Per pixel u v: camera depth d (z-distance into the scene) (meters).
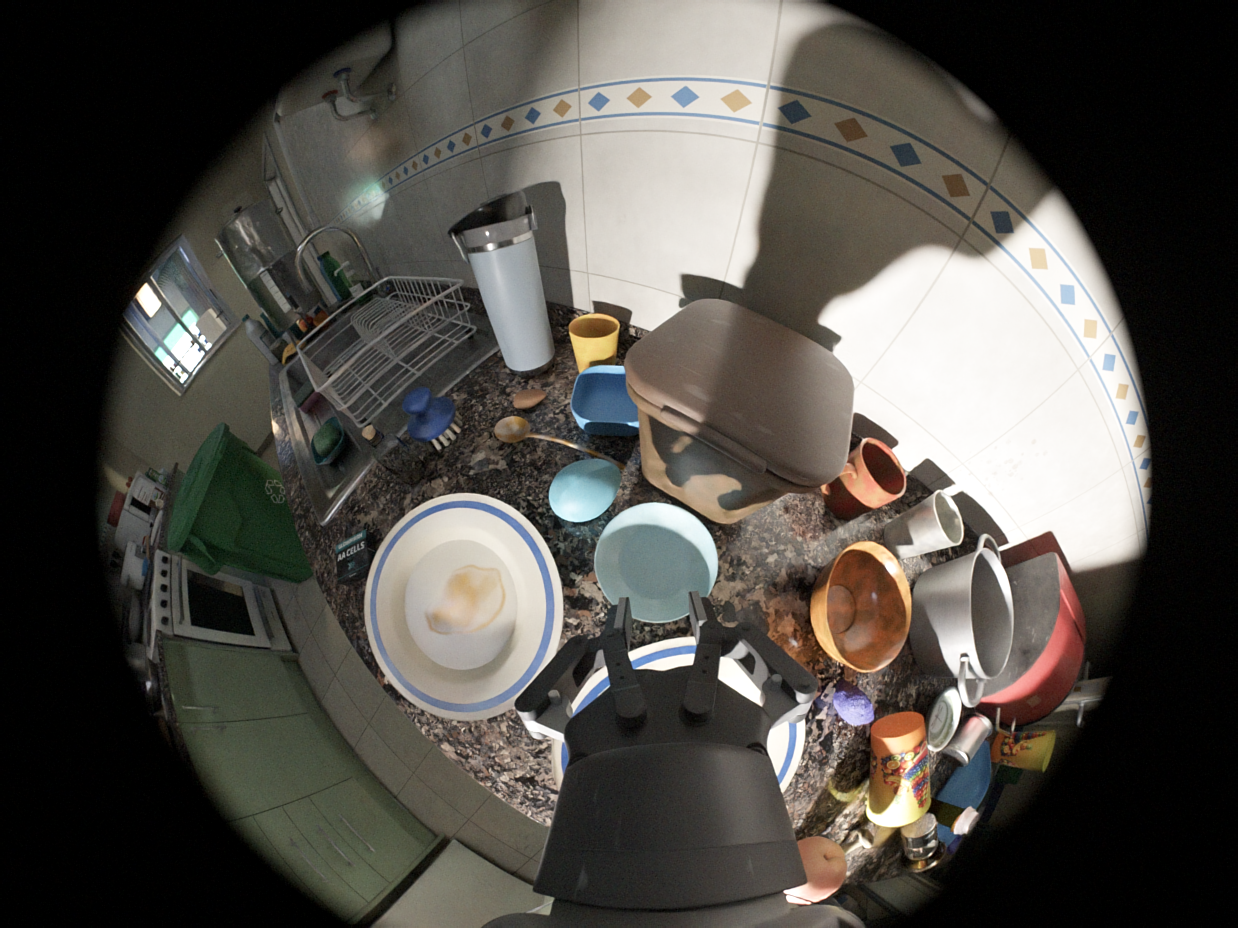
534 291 0.276
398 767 0.584
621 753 0.054
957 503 0.229
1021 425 0.106
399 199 0.297
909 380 0.196
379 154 0.184
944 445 0.205
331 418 0.339
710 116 0.102
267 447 1.405
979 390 0.135
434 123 0.139
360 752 0.568
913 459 0.252
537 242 0.317
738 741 0.066
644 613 0.230
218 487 0.385
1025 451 0.111
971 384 0.139
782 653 0.103
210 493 0.343
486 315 0.491
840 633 0.220
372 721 0.674
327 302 1.405
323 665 0.746
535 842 0.494
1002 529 0.177
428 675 0.190
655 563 0.263
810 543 0.275
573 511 0.244
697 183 0.170
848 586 0.243
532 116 0.137
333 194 0.293
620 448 0.329
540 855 0.454
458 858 0.323
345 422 0.361
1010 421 0.117
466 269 0.431
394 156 0.194
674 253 0.253
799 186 0.126
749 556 0.270
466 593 0.241
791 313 0.238
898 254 0.119
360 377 0.420
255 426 1.219
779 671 0.093
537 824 0.550
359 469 0.308
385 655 0.188
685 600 0.239
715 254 0.231
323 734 0.500
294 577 0.852
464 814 0.525
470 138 0.170
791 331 0.203
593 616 0.242
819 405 0.158
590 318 0.343
